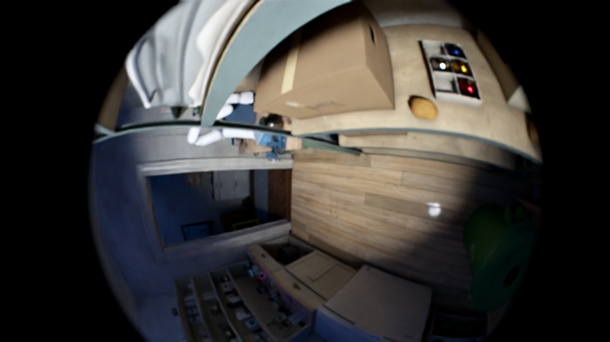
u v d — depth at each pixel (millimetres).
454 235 819
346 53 193
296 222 2290
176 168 1010
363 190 1465
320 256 1770
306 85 283
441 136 542
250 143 1262
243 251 1780
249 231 1888
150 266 685
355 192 1532
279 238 2189
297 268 1501
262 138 927
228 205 3351
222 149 1401
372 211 1410
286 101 406
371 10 201
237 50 91
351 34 172
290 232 2401
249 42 83
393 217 1256
